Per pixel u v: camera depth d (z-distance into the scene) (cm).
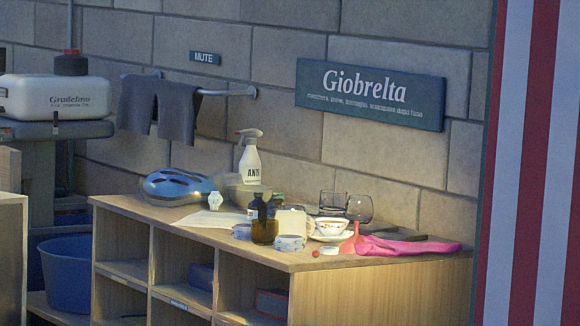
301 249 452.0
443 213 483.0
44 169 641.3
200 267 503.5
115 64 665.1
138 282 515.3
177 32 618.7
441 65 478.5
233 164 589.9
